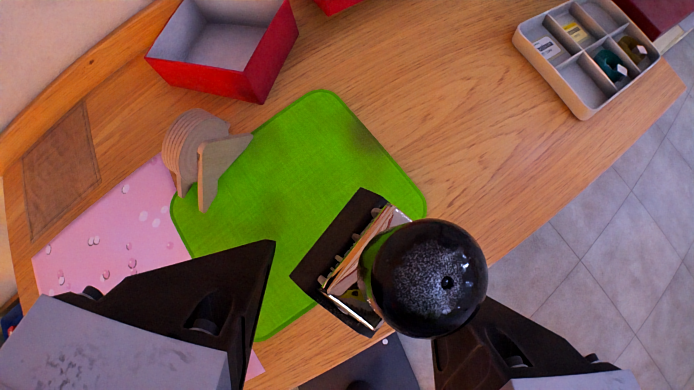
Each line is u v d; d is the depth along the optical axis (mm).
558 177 346
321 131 380
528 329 84
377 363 1117
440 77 390
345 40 416
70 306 50
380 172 362
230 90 384
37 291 365
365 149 370
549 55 382
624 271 1111
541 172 350
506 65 389
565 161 350
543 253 1172
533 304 1127
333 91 397
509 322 87
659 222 1140
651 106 358
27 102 383
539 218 337
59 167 413
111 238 373
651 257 1108
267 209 362
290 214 358
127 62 451
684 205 1142
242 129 394
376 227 98
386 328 324
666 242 1114
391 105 385
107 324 50
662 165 1203
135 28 409
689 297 1033
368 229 101
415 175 361
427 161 364
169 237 367
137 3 390
